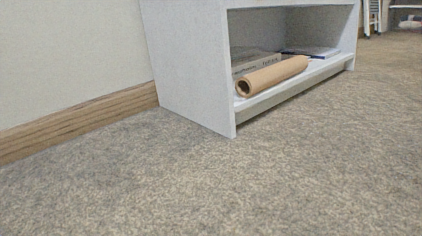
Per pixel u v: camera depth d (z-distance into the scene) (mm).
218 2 384
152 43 650
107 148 544
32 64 519
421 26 1971
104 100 658
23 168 501
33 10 484
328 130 486
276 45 1063
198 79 527
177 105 665
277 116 584
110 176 437
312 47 923
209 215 321
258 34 964
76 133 630
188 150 491
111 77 660
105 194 389
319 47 909
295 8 989
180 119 646
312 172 371
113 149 536
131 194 382
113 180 424
